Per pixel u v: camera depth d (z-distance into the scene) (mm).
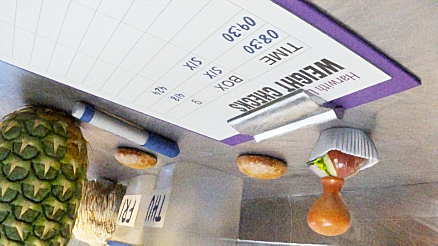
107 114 386
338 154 315
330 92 255
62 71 299
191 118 350
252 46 220
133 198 658
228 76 261
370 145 313
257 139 351
